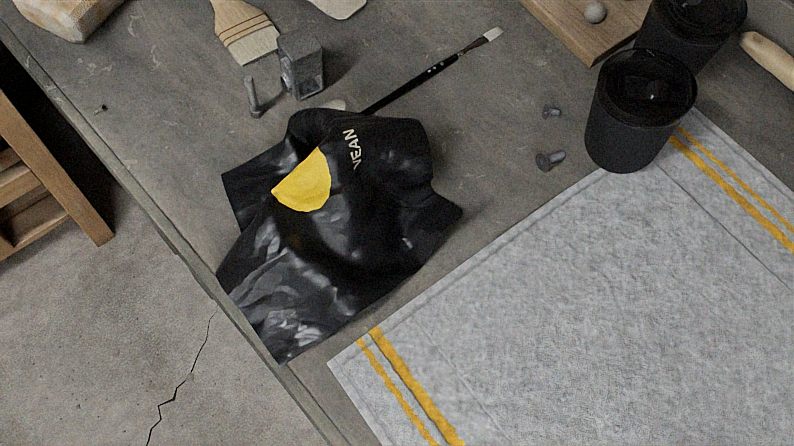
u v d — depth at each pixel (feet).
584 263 2.172
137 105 2.357
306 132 2.286
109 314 5.037
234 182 2.166
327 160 2.011
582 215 2.249
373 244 2.108
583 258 2.179
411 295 2.100
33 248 5.235
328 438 1.909
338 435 1.912
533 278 2.139
